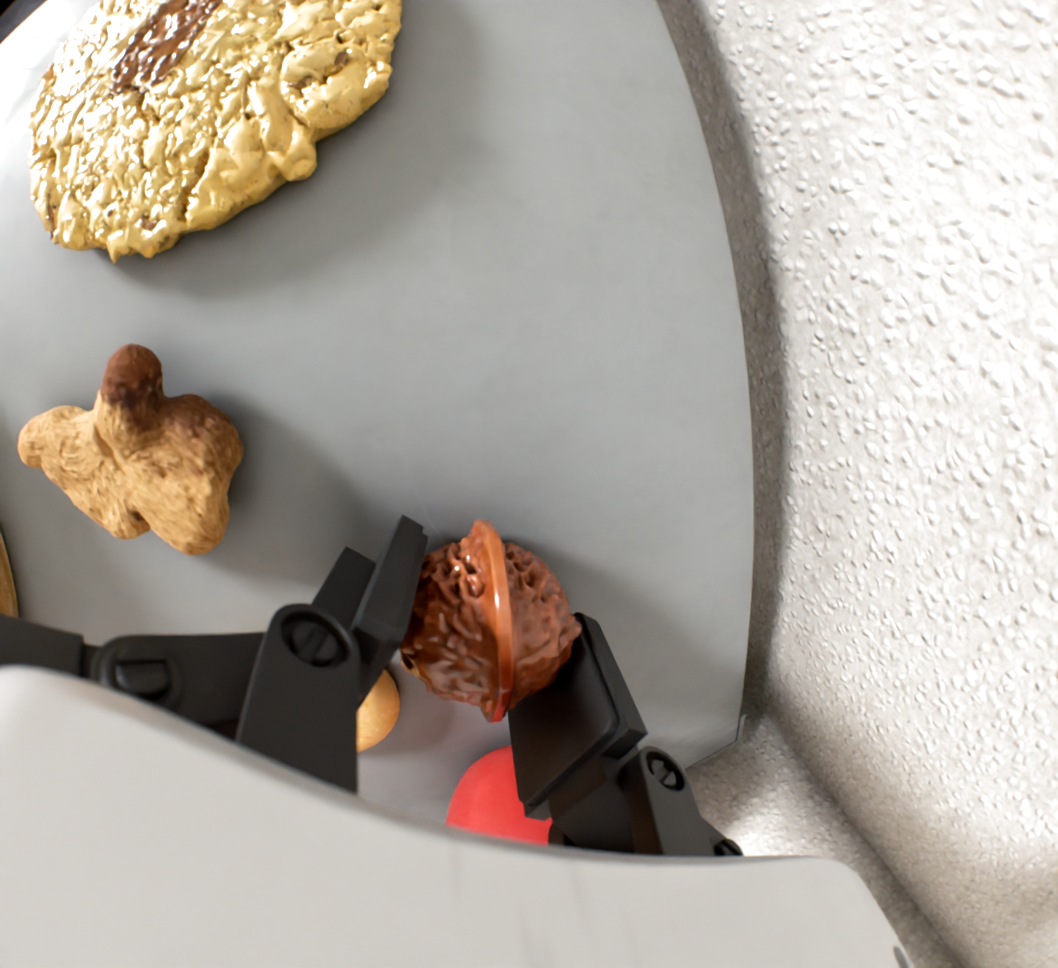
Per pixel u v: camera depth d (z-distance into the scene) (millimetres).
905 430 91
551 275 82
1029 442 54
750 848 159
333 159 60
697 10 73
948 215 53
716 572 131
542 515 104
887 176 62
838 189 77
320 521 89
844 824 147
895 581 109
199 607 87
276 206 60
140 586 79
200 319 64
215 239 59
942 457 81
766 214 106
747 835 166
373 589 58
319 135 54
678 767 66
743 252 125
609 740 68
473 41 55
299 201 62
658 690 150
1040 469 52
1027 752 53
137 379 53
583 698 78
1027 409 52
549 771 72
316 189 62
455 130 64
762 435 159
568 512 106
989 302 53
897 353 85
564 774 70
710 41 79
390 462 88
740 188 110
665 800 55
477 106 63
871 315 88
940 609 91
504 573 74
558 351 89
